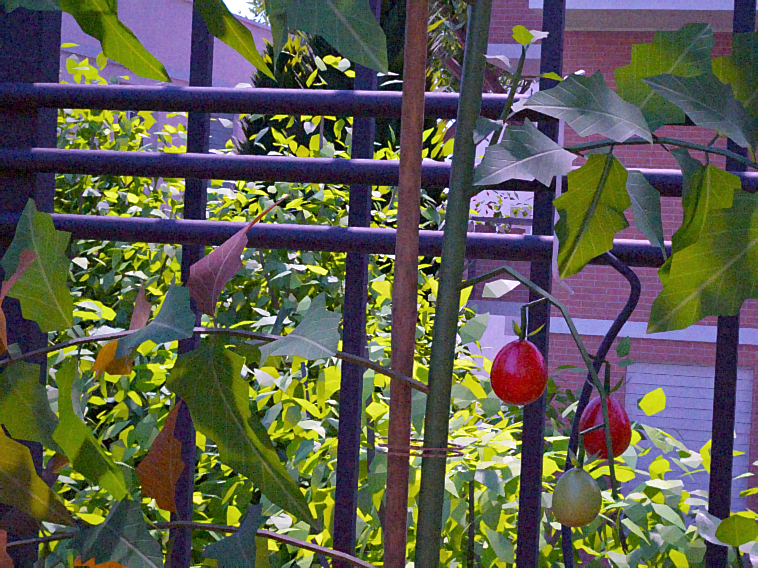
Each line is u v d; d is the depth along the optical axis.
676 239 0.730
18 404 0.837
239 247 0.845
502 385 0.814
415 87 0.878
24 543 0.839
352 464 1.147
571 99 0.736
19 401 0.837
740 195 0.682
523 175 0.780
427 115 1.078
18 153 1.150
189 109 1.120
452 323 0.873
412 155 0.879
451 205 0.875
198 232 1.115
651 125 0.784
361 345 1.147
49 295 0.828
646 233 0.820
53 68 1.181
